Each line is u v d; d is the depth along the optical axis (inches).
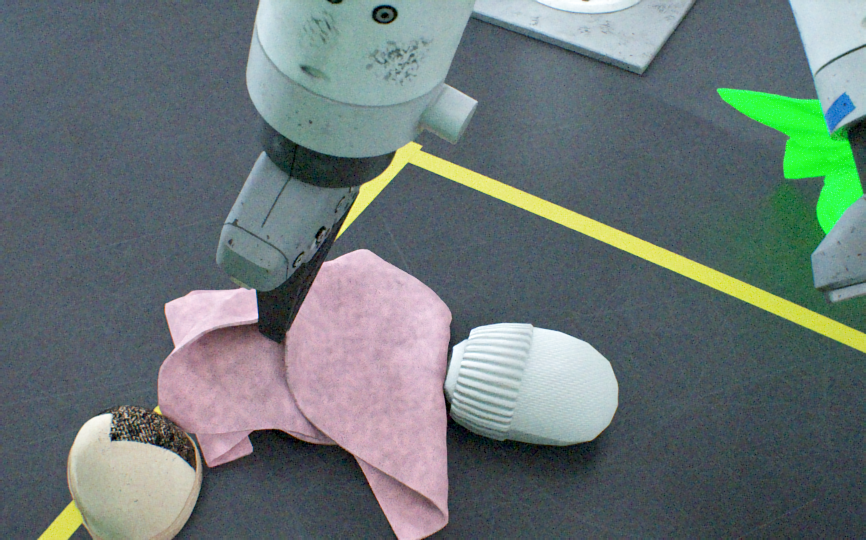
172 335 23.30
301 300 20.31
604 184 27.38
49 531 20.64
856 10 15.51
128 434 19.97
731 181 27.39
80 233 26.59
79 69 31.58
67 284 25.38
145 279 25.44
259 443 22.15
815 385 22.81
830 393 22.64
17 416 22.65
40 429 22.41
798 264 25.32
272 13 13.18
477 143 28.57
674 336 23.89
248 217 15.53
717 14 32.82
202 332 20.94
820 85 16.60
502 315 24.43
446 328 22.86
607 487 21.24
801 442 21.79
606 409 20.85
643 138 28.62
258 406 21.27
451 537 20.56
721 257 25.53
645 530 20.53
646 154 28.16
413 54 13.07
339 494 21.28
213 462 21.72
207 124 29.44
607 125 29.01
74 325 24.47
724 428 22.13
